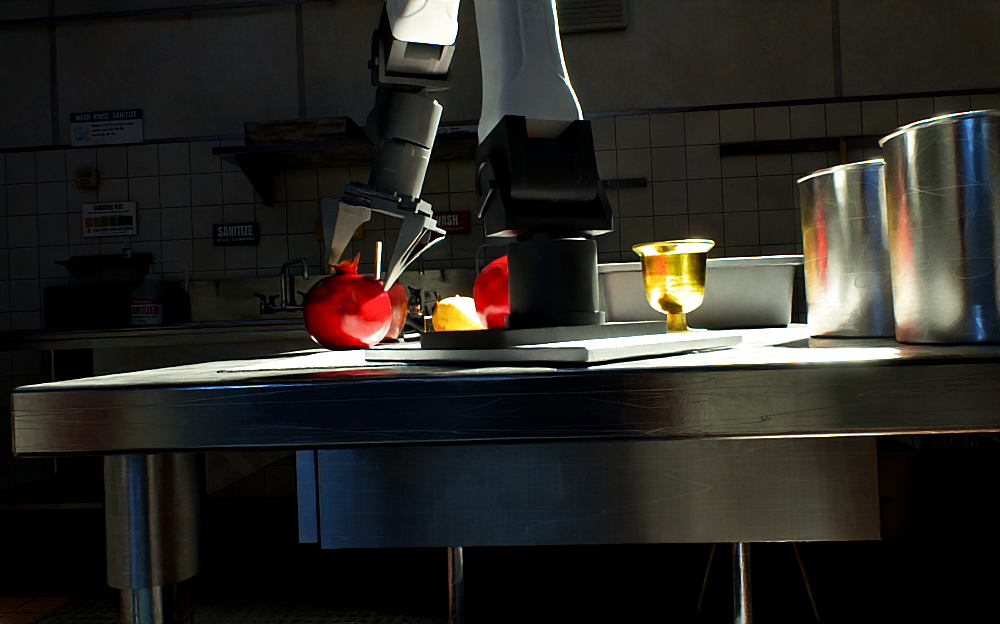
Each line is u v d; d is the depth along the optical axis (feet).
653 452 2.613
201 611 8.551
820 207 2.158
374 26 12.093
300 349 9.728
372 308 2.615
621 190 11.764
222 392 1.401
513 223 1.704
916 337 1.663
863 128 11.481
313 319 2.601
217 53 12.296
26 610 8.850
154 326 9.870
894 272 1.736
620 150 11.769
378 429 1.377
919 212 1.639
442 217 11.941
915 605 7.964
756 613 7.919
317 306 2.592
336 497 2.700
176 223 12.330
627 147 11.760
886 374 1.307
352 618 8.172
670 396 1.336
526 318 1.737
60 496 10.546
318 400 1.387
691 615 7.935
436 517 2.671
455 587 5.422
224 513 12.205
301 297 12.060
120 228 12.361
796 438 2.575
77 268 12.420
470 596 8.681
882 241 2.045
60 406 1.426
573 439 1.352
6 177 12.569
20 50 12.565
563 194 1.793
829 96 11.524
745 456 2.588
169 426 1.409
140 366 9.897
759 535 2.583
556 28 1.887
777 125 11.582
